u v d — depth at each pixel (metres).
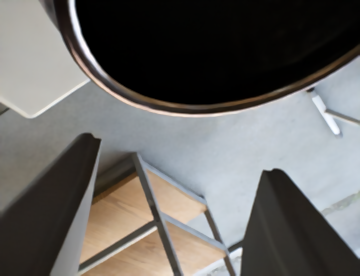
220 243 2.123
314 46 0.156
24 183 1.836
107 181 1.930
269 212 0.071
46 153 1.755
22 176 1.805
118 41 0.155
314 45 0.156
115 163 1.911
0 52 0.247
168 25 0.169
